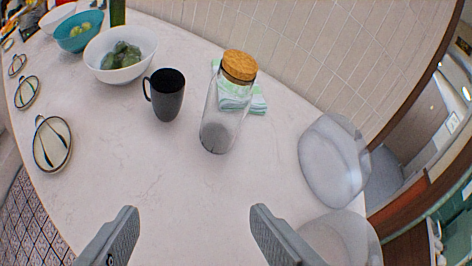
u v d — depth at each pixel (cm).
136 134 37.0
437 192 60.3
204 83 55.1
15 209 43.6
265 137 50.4
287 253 7.0
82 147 29.5
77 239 19.6
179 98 37.1
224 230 32.1
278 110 60.1
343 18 47.2
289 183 43.9
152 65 52.2
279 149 49.6
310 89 68.9
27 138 21.5
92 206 24.5
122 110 39.0
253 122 52.3
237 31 66.4
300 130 58.2
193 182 35.8
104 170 29.4
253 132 49.9
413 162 251.4
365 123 65.2
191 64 58.9
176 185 34.1
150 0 68.8
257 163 44.2
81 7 64.1
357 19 44.7
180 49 62.4
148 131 38.7
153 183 32.5
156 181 33.0
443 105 154.2
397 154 275.8
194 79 54.7
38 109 26.9
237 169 41.3
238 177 40.1
